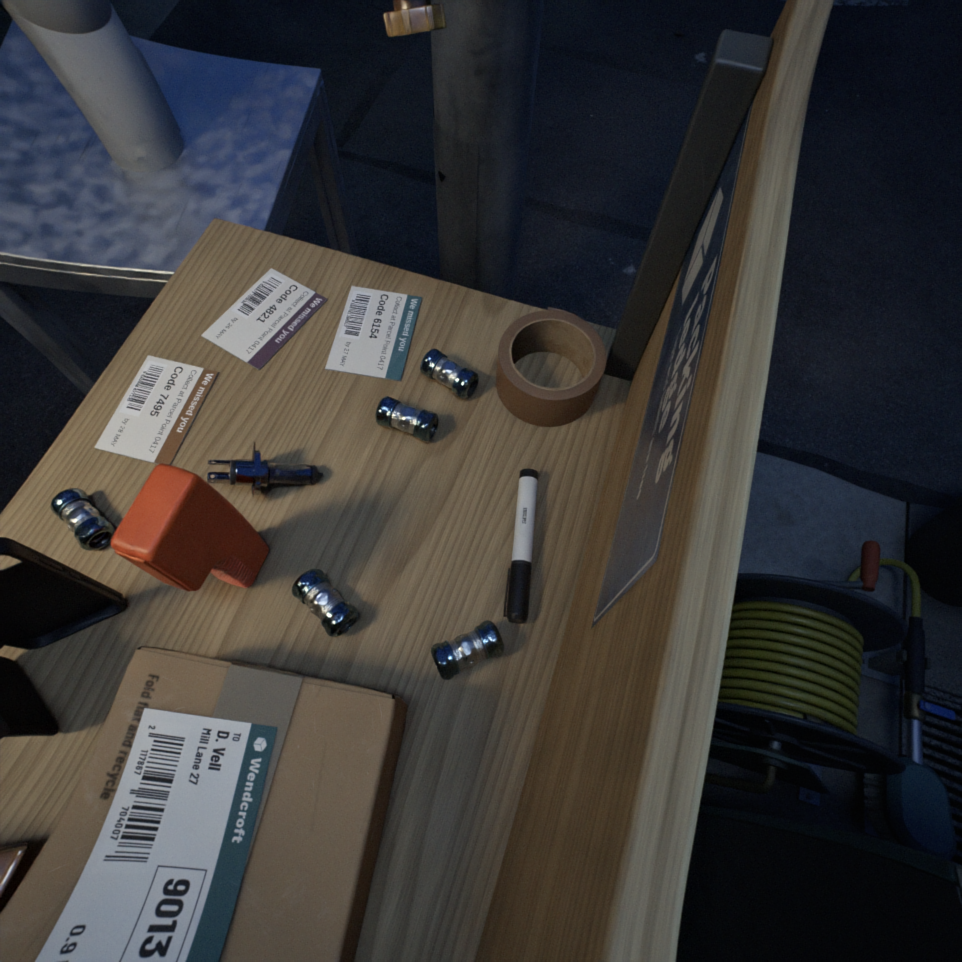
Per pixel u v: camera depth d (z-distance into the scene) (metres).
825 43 2.379
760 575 1.069
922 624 1.305
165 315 0.613
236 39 2.245
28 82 0.849
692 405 0.253
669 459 0.264
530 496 0.529
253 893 0.342
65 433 0.553
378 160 2.011
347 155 2.015
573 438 0.574
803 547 1.508
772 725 1.004
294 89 0.885
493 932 0.353
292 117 0.859
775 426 1.649
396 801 0.442
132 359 0.589
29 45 0.875
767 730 1.066
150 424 0.558
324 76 2.187
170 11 2.277
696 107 0.360
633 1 2.464
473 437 0.570
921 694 1.238
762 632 1.084
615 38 2.360
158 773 0.362
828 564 1.492
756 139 0.295
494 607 0.504
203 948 0.330
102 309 1.715
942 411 1.695
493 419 0.579
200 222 0.769
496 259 1.102
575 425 0.580
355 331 0.612
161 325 0.607
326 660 0.481
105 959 0.330
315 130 0.920
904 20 2.412
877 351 1.773
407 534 0.527
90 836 0.350
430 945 0.407
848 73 2.311
